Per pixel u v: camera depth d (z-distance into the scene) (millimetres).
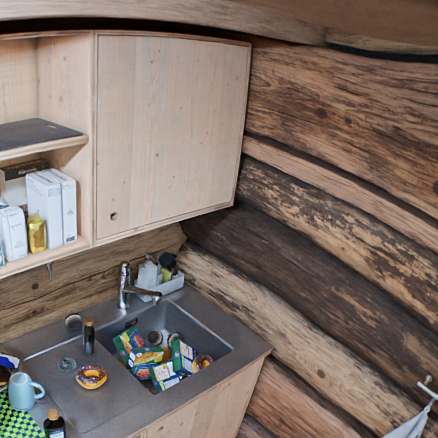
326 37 981
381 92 886
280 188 1363
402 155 917
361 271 1223
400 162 931
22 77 1107
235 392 1680
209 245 1779
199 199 1403
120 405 1426
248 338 1690
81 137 1028
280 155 1281
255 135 1387
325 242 1301
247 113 1312
